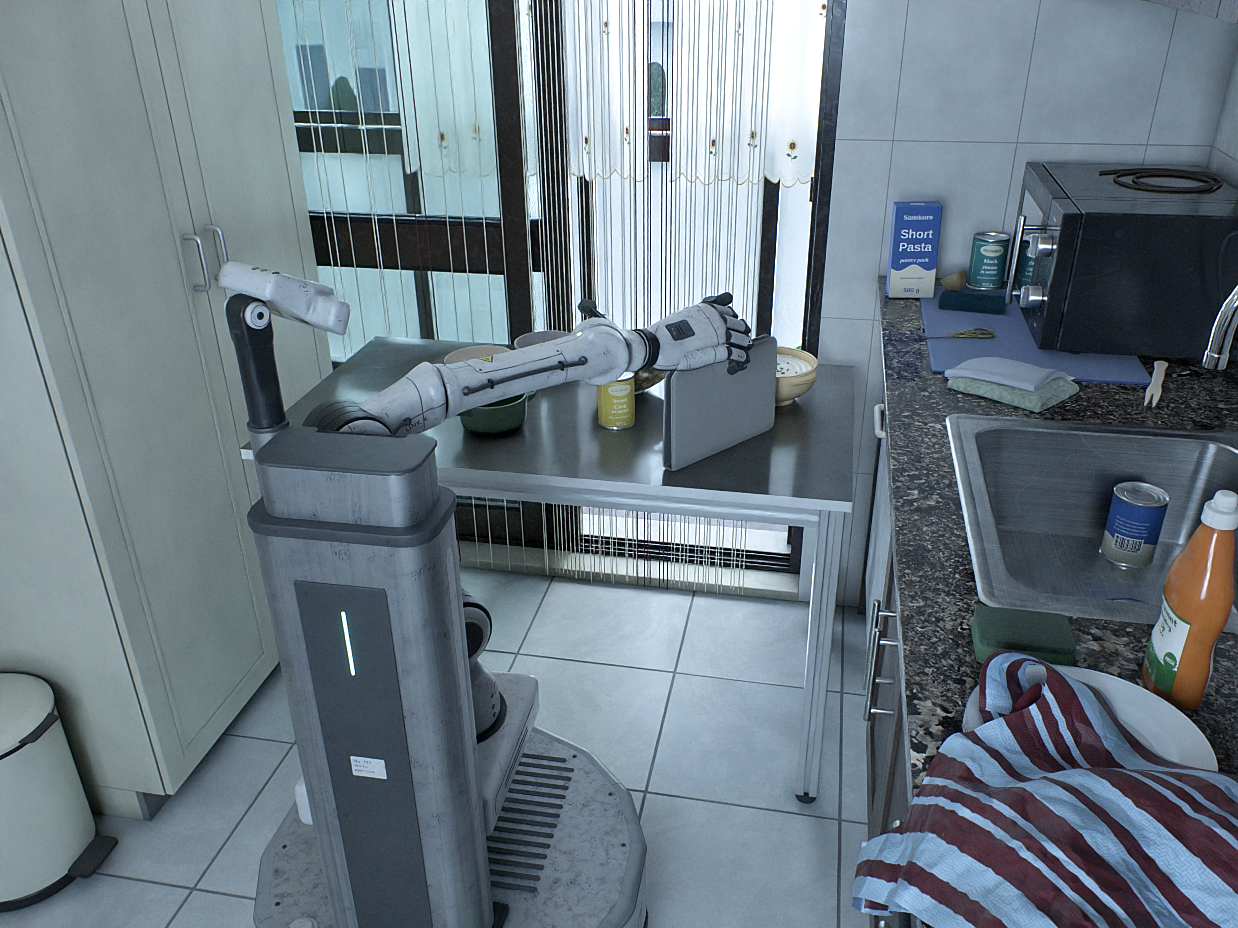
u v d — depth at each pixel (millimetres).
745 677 2484
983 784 855
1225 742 977
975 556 1263
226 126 2049
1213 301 1741
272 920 1581
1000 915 716
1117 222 1715
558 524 2969
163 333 1905
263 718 2378
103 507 1783
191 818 2112
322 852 1423
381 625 1207
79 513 1761
